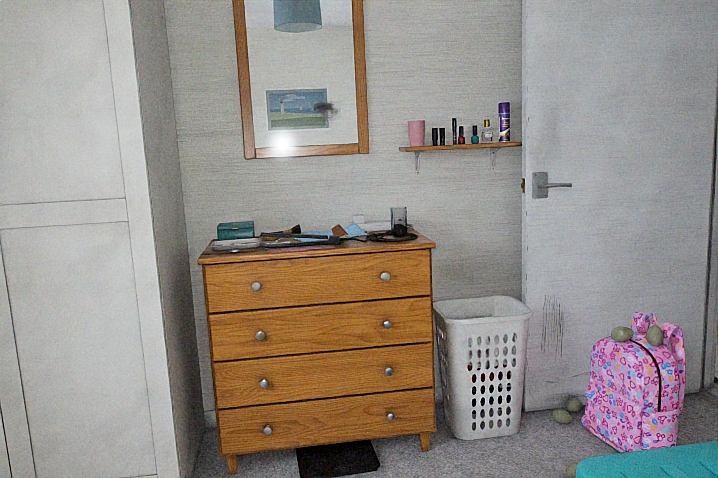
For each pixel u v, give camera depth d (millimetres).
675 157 2399
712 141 2411
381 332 2078
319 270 2010
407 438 2331
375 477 2070
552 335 2451
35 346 1778
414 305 2079
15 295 1746
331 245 2054
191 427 2167
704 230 2472
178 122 2296
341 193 2431
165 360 1836
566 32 2252
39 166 1698
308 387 2072
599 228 2403
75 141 1700
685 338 2543
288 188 2397
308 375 2065
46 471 1845
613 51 2290
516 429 2321
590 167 2354
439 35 2383
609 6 2259
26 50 1644
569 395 2508
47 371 1795
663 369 2028
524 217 2362
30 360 1783
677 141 2389
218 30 2262
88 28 1657
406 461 2164
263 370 2039
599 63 2290
